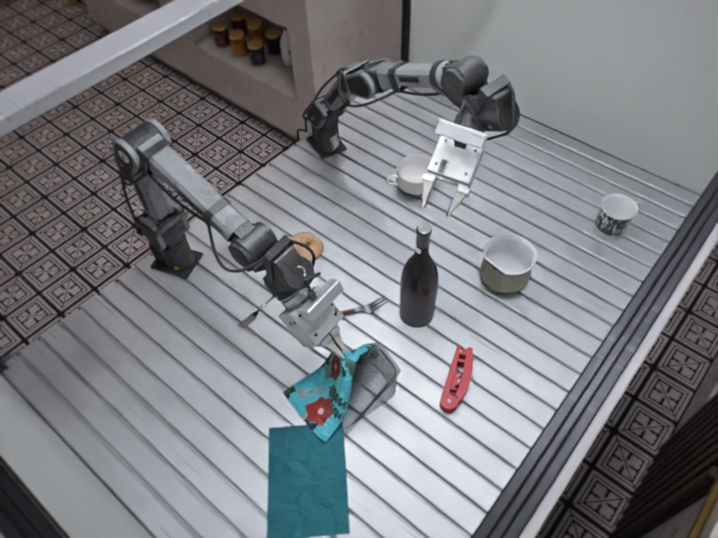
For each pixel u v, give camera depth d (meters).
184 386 1.215
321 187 1.557
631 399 1.993
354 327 1.308
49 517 0.329
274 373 1.230
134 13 2.990
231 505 1.071
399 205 1.529
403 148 1.643
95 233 2.486
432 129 1.690
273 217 1.495
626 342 0.380
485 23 1.603
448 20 1.676
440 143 1.106
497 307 1.319
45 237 2.478
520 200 1.521
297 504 1.069
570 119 1.625
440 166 1.101
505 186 1.547
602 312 1.306
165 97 3.041
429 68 1.134
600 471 1.849
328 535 1.036
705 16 1.242
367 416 1.169
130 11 3.005
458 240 1.439
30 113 0.515
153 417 1.176
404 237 1.447
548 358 1.240
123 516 0.922
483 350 1.254
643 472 1.845
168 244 1.304
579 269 1.379
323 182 1.568
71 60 0.547
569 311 1.309
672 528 1.171
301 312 1.015
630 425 1.938
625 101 1.485
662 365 2.067
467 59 1.070
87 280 2.337
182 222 1.306
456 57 1.743
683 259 0.414
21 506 0.320
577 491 1.814
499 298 1.334
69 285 2.324
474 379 1.213
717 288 2.261
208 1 0.606
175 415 1.177
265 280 1.064
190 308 1.332
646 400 1.990
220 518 1.069
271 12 2.253
